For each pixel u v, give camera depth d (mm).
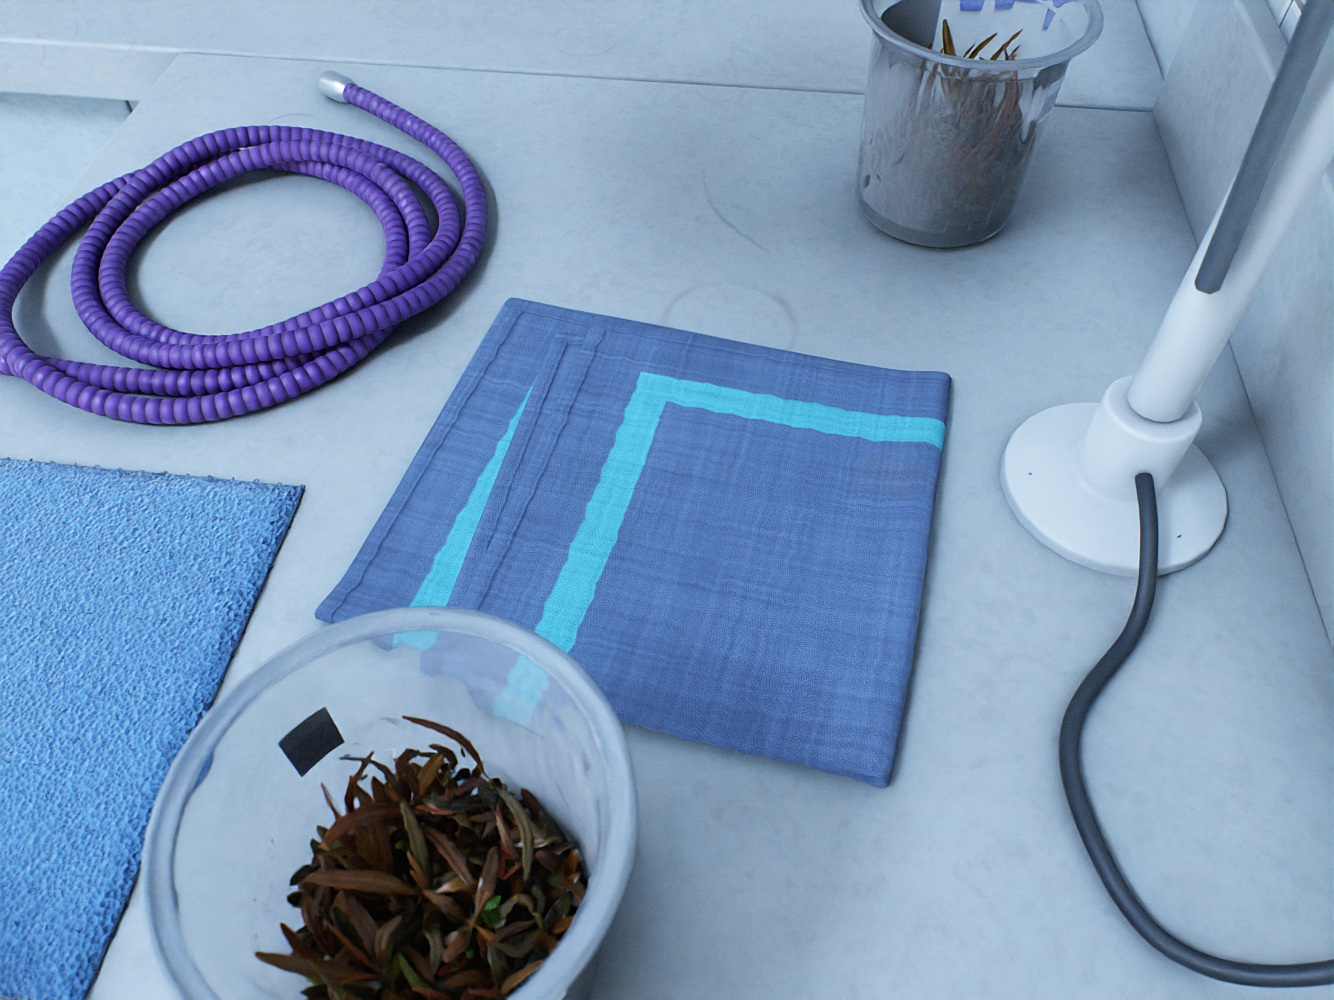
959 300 504
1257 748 357
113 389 460
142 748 355
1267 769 352
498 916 285
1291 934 318
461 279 503
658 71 640
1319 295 409
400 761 289
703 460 433
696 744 358
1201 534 406
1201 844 336
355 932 270
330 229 540
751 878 329
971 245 531
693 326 493
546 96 622
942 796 346
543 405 455
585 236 536
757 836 338
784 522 413
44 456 442
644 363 470
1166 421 382
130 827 338
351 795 277
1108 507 409
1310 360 412
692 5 693
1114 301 504
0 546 409
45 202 795
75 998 305
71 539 411
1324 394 400
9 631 384
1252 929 319
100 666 375
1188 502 413
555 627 382
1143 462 390
